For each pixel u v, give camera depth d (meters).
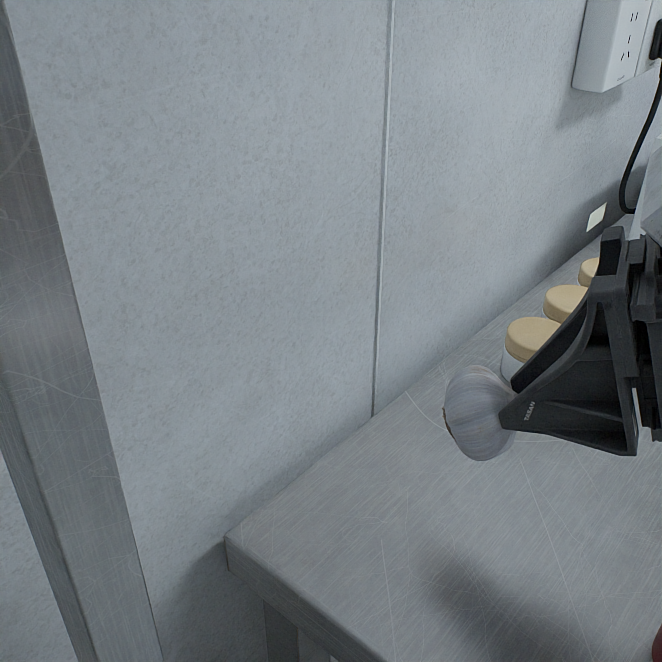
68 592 0.274
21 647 0.393
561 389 0.379
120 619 0.294
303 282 0.472
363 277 0.529
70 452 0.239
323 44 0.402
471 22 0.513
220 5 0.338
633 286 0.329
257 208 0.410
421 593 0.432
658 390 0.339
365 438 0.554
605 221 0.950
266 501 0.539
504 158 0.639
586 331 0.335
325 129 0.431
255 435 0.495
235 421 0.470
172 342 0.397
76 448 0.240
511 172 0.661
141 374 0.387
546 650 0.400
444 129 0.539
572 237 0.869
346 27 0.412
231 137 0.374
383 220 0.518
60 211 0.312
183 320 0.397
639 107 0.882
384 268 0.547
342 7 0.403
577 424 0.387
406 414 0.580
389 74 0.458
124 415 0.389
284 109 0.397
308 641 0.517
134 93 0.319
